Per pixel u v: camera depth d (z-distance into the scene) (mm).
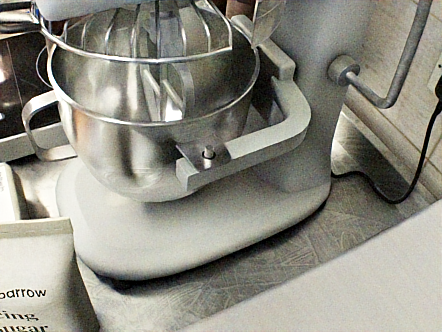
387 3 645
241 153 442
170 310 570
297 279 170
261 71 550
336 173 758
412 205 685
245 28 557
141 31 490
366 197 729
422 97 646
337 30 493
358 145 761
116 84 610
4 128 668
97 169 482
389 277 173
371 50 709
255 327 155
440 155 647
